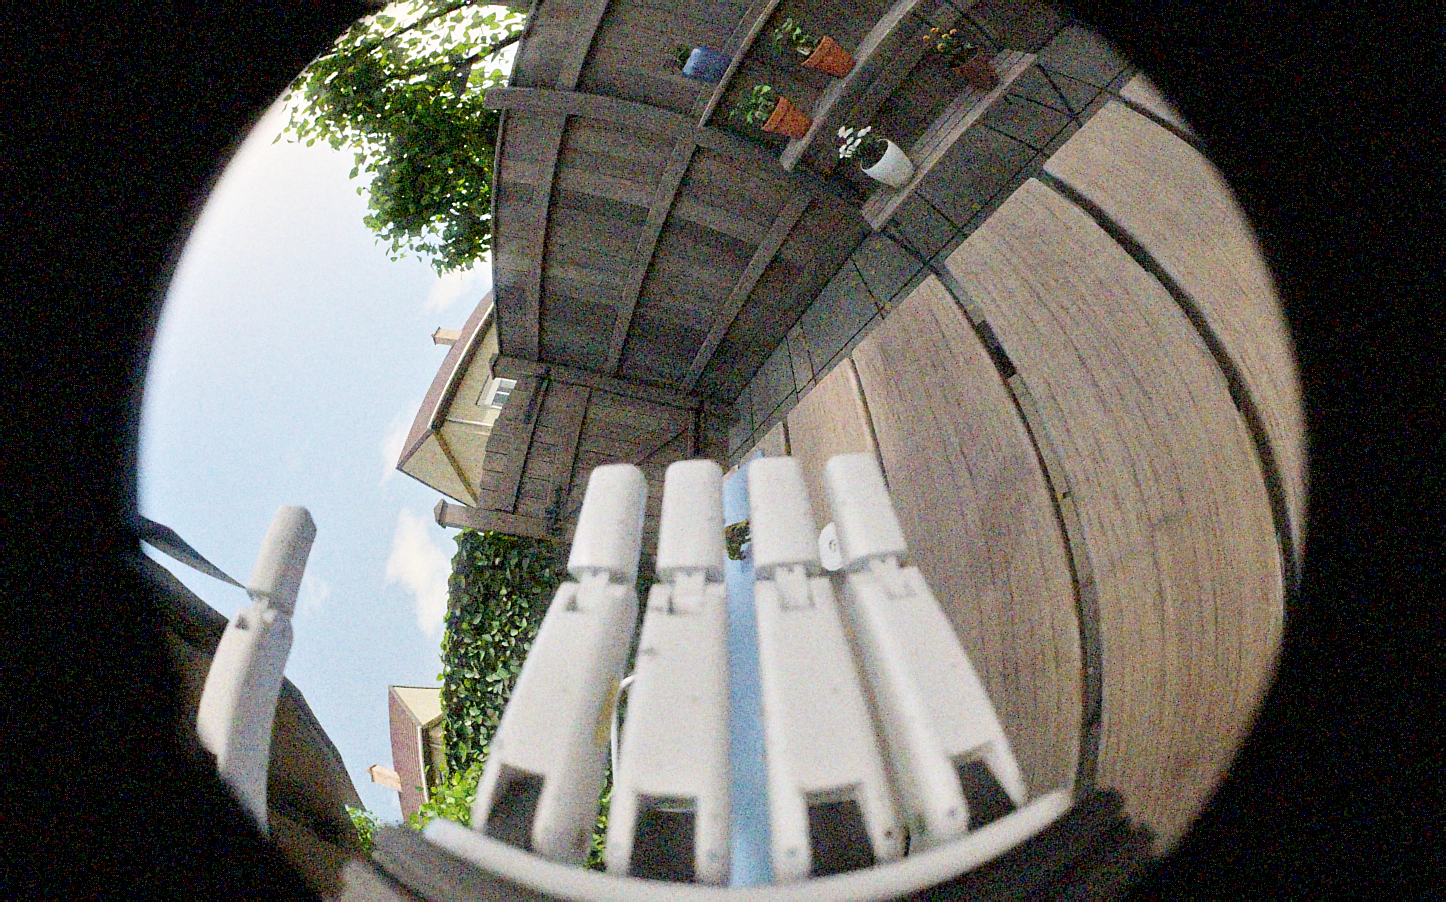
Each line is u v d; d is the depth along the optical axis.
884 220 0.733
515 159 0.834
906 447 0.179
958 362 0.150
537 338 1.744
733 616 0.332
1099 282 0.071
